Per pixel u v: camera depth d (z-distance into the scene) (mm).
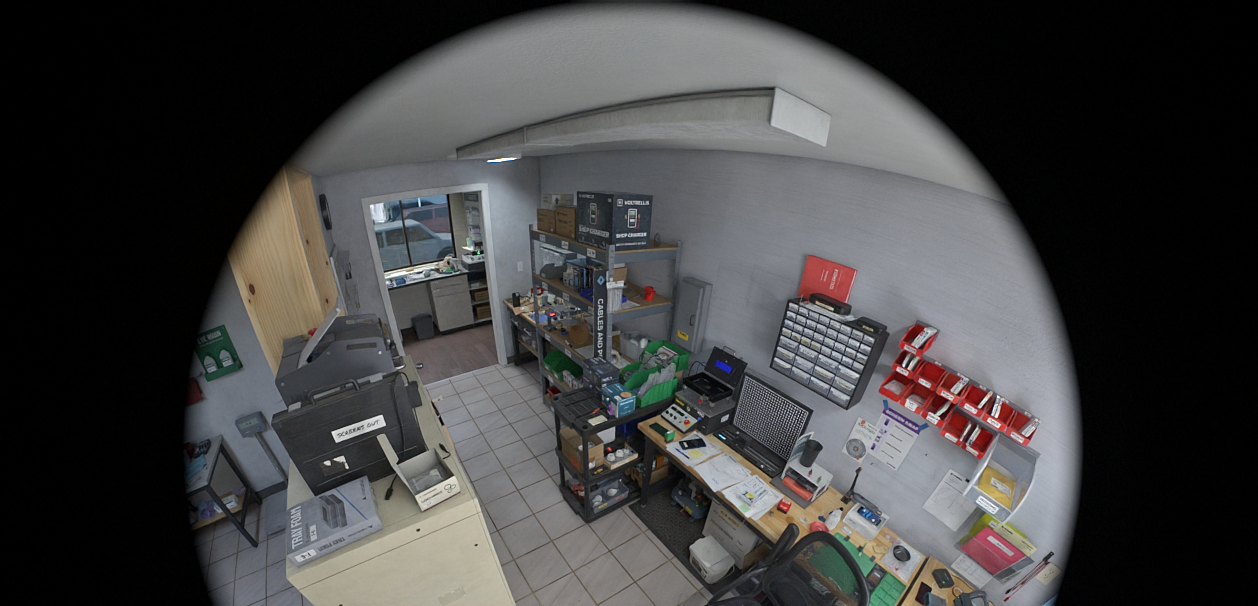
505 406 3911
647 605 2280
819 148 1141
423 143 1479
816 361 1782
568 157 3020
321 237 2002
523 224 3763
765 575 1743
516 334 4360
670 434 2269
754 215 1887
